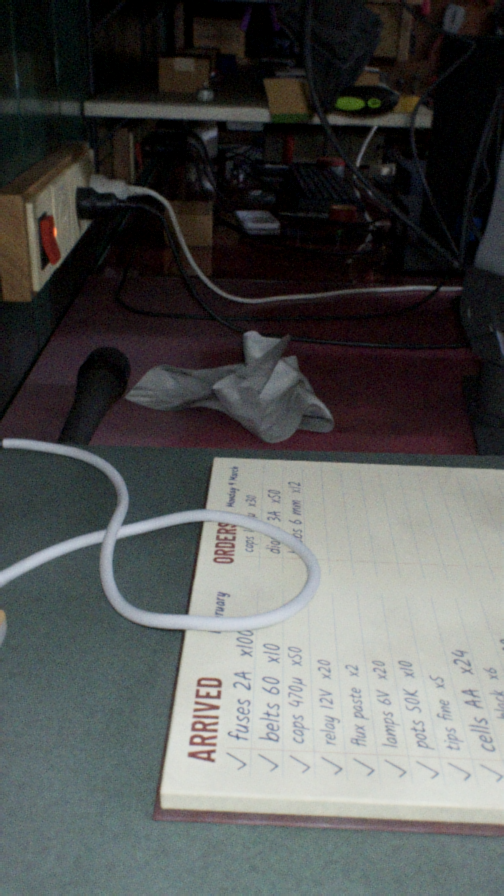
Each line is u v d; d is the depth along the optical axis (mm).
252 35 2761
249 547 515
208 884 327
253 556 507
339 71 949
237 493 572
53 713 403
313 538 526
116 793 364
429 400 898
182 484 601
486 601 470
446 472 608
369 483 590
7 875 328
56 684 421
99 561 504
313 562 486
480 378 830
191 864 335
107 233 1444
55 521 553
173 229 1432
